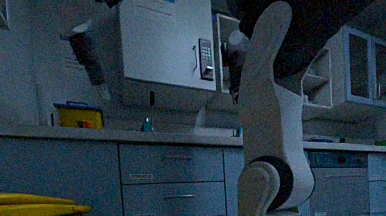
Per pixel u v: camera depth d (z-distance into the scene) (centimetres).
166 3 106.6
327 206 112.4
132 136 71.8
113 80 125.6
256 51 41.7
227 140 86.0
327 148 108.8
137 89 110.7
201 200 84.2
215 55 129.6
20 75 92.0
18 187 61.7
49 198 27.5
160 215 77.9
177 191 80.3
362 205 123.9
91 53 70.2
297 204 47.8
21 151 61.9
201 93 119.5
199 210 83.9
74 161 67.1
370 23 214.3
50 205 19.9
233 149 89.6
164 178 78.3
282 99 42.5
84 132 66.2
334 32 37.3
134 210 74.3
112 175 71.5
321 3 34.2
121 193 75.4
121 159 72.5
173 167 79.6
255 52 41.9
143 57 102.6
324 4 34.0
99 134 67.9
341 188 116.5
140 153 74.9
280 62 42.8
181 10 109.7
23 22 100.4
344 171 117.4
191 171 82.4
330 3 33.6
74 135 65.2
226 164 88.4
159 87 110.3
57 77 114.7
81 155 67.8
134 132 72.0
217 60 127.8
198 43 113.6
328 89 164.1
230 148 89.1
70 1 57.5
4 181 60.5
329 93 163.6
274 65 43.6
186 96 121.7
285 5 36.2
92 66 72.3
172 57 108.1
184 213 81.5
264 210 43.2
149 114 133.4
